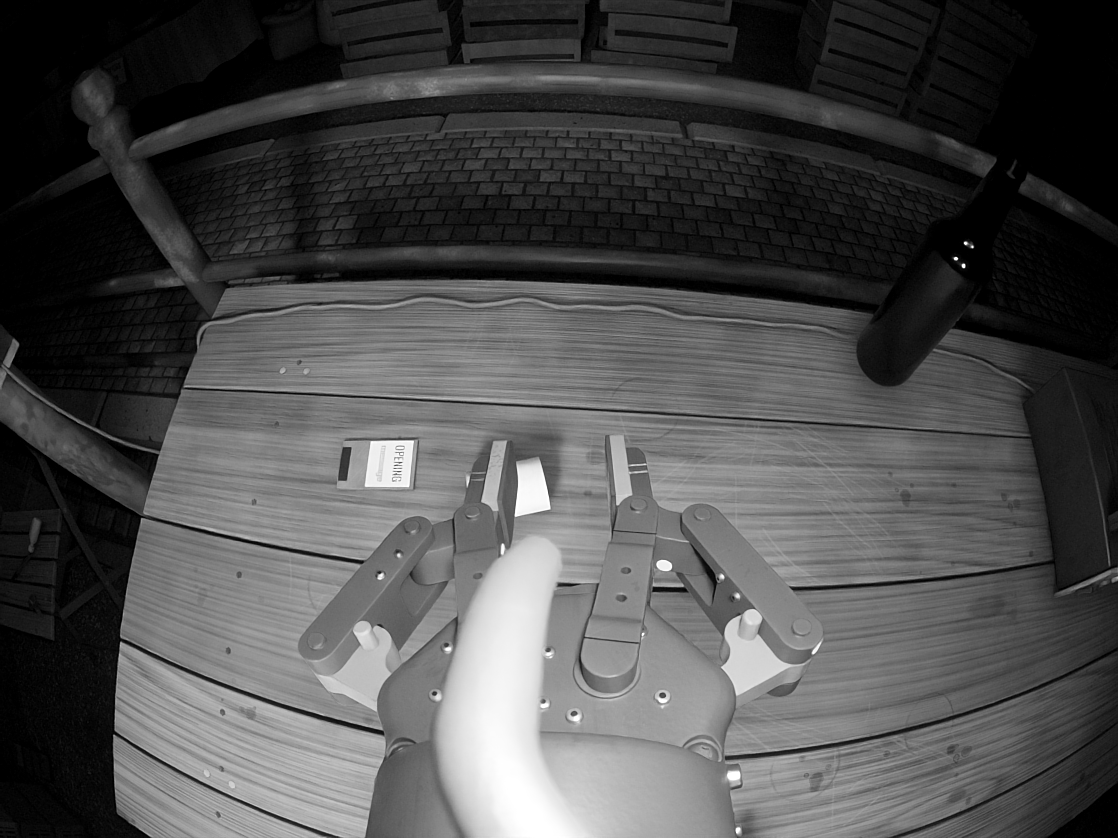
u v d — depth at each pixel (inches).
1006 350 19.61
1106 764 8.93
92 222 68.94
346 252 25.71
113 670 37.83
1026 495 16.12
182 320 53.83
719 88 15.87
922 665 13.59
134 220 66.26
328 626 4.82
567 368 19.10
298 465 17.46
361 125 71.10
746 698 4.36
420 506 16.78
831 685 13.68
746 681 4.32
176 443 17.90
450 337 19.83
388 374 19.13
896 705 13.07
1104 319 54.47
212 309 28.55
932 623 14.24
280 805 11.83
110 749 33.00
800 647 4.24
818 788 12.08
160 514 16.45
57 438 18.56
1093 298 56.67
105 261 61.89
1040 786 9.91
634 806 2.51
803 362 19.15
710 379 18.83
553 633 4.76
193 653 14.06
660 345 19.52
